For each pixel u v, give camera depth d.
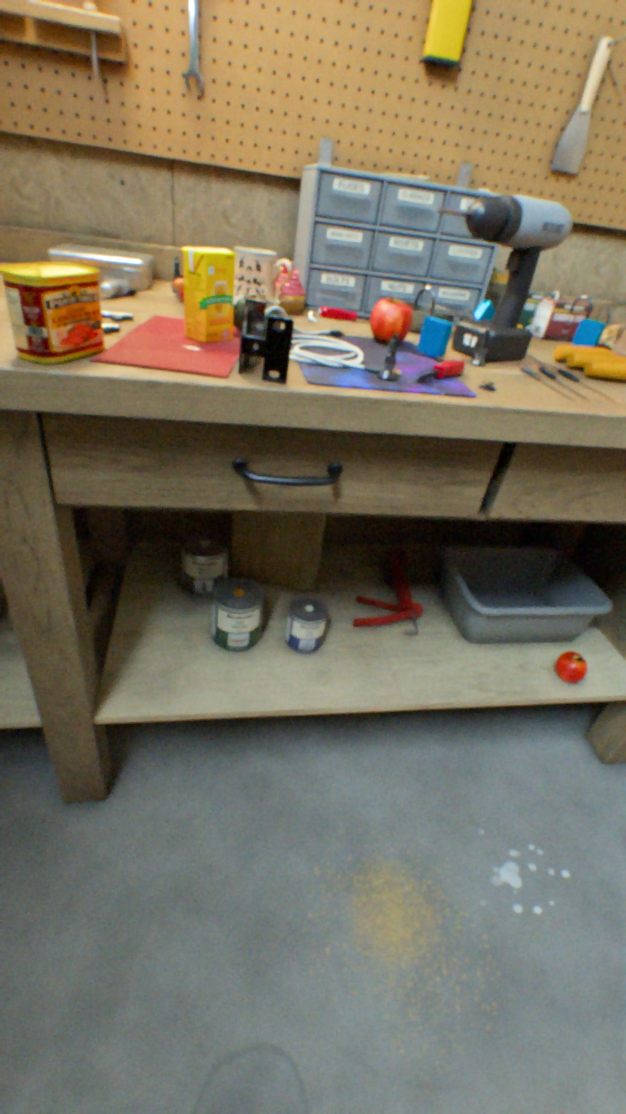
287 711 0.998
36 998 0.806
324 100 0.910
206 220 1.008
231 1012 0.821
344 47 0.874
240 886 0.971
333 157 0.960
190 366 0.579
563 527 1.470
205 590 1.213
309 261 0.921
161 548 1.370
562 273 1.165
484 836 1.108
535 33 0.899
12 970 0.830
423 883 1.015
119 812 1.054
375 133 0.948
